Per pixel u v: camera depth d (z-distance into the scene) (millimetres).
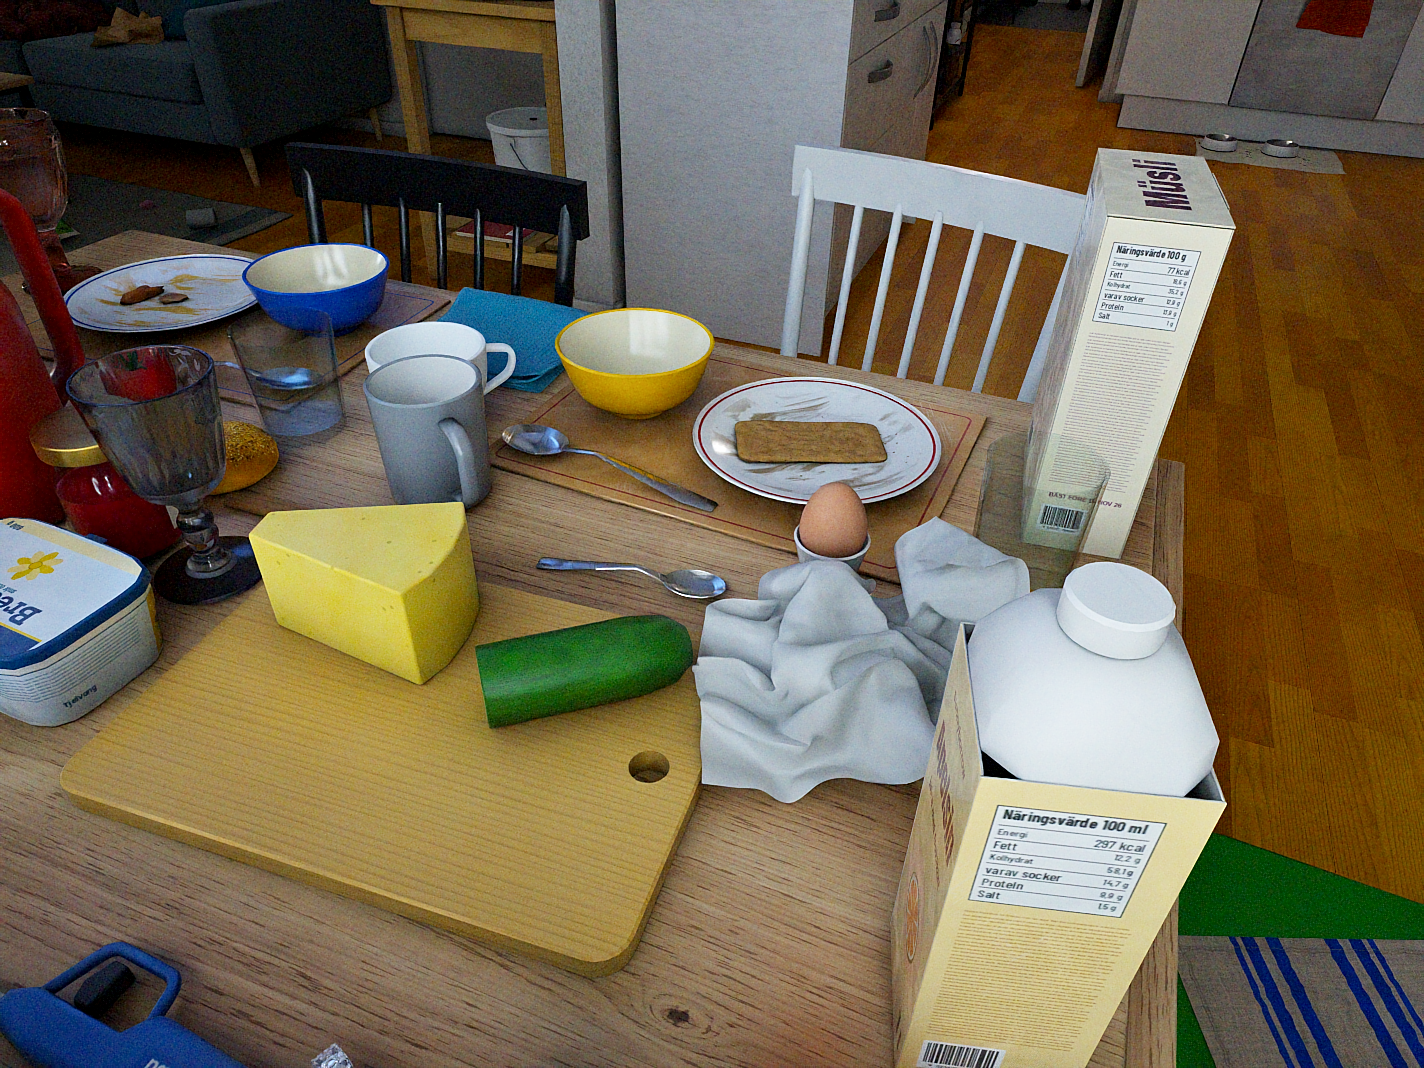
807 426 796
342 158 1196
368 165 1193
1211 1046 701
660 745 522
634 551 686
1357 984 741
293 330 956
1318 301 2989
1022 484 767
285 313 896
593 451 758
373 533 554
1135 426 630
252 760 508
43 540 580
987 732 293
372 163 1190
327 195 1230
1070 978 343
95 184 3634
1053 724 279
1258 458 2231
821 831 499
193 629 611
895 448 779
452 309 982
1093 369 616
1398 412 2424
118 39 3588
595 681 518
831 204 2360
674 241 2575
